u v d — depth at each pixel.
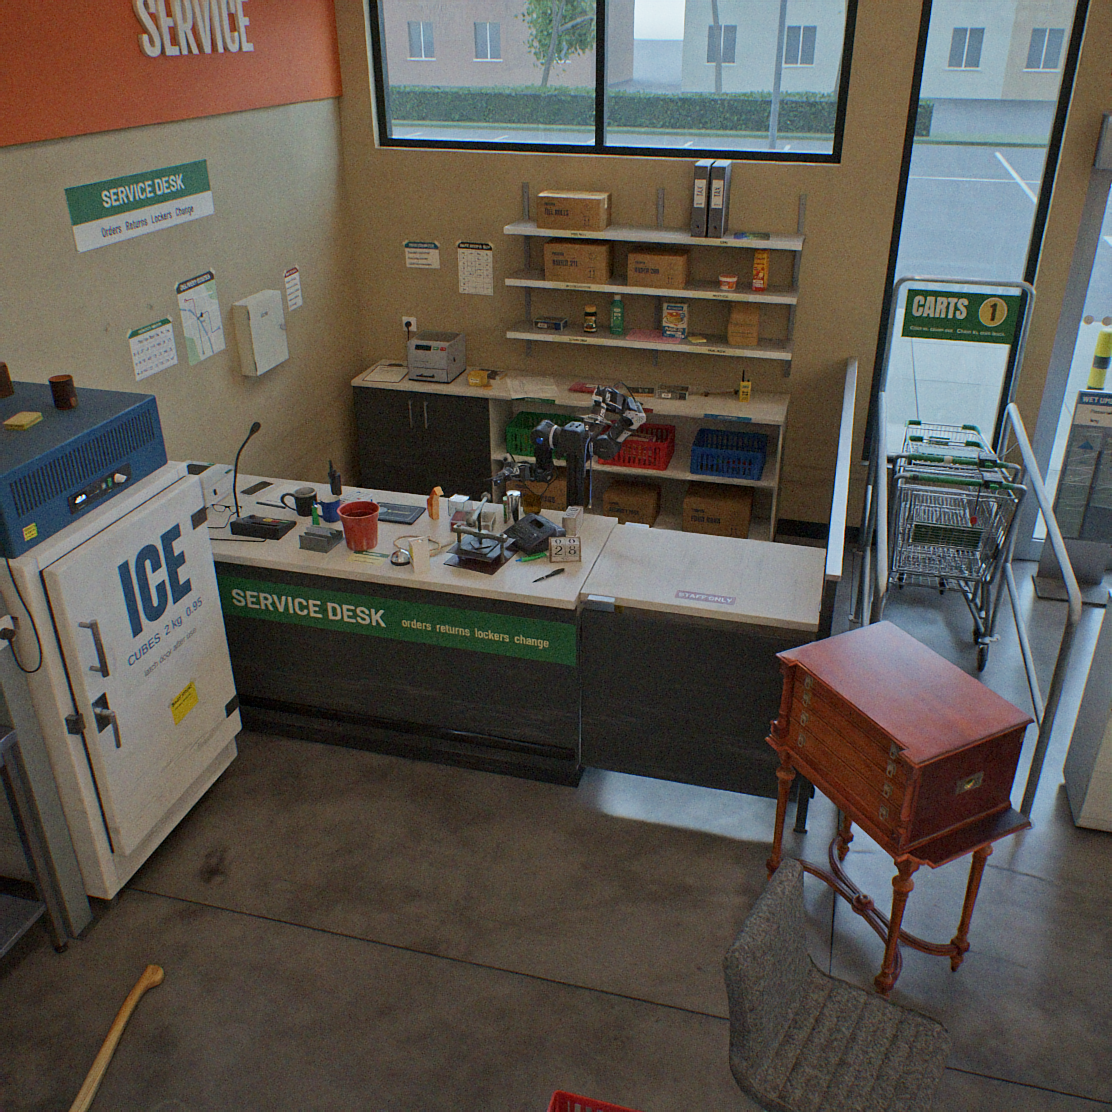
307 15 5.414
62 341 4.037
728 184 5.431
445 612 4.018
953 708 3.062
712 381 6.058
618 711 4.050
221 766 4.203
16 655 3.152
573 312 6.088
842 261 5.585
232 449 5.268
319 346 6.014
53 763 3.370
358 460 6.687
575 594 3.859
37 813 3.334
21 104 3.668
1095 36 4.861
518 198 5.878
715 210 5.359
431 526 4.363
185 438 4.875
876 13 5.044
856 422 5.948
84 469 3.299
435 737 4.286
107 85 4.066
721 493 6.111
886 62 5.125
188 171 4.657
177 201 4.607
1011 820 3.116
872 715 3.029
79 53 3.905
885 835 3.057
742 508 5.961
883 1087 2.587
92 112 4.006
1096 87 4.948
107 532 3.305
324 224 5.904
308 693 4.387
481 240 6.038
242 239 5.134
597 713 4.080
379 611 4.096
